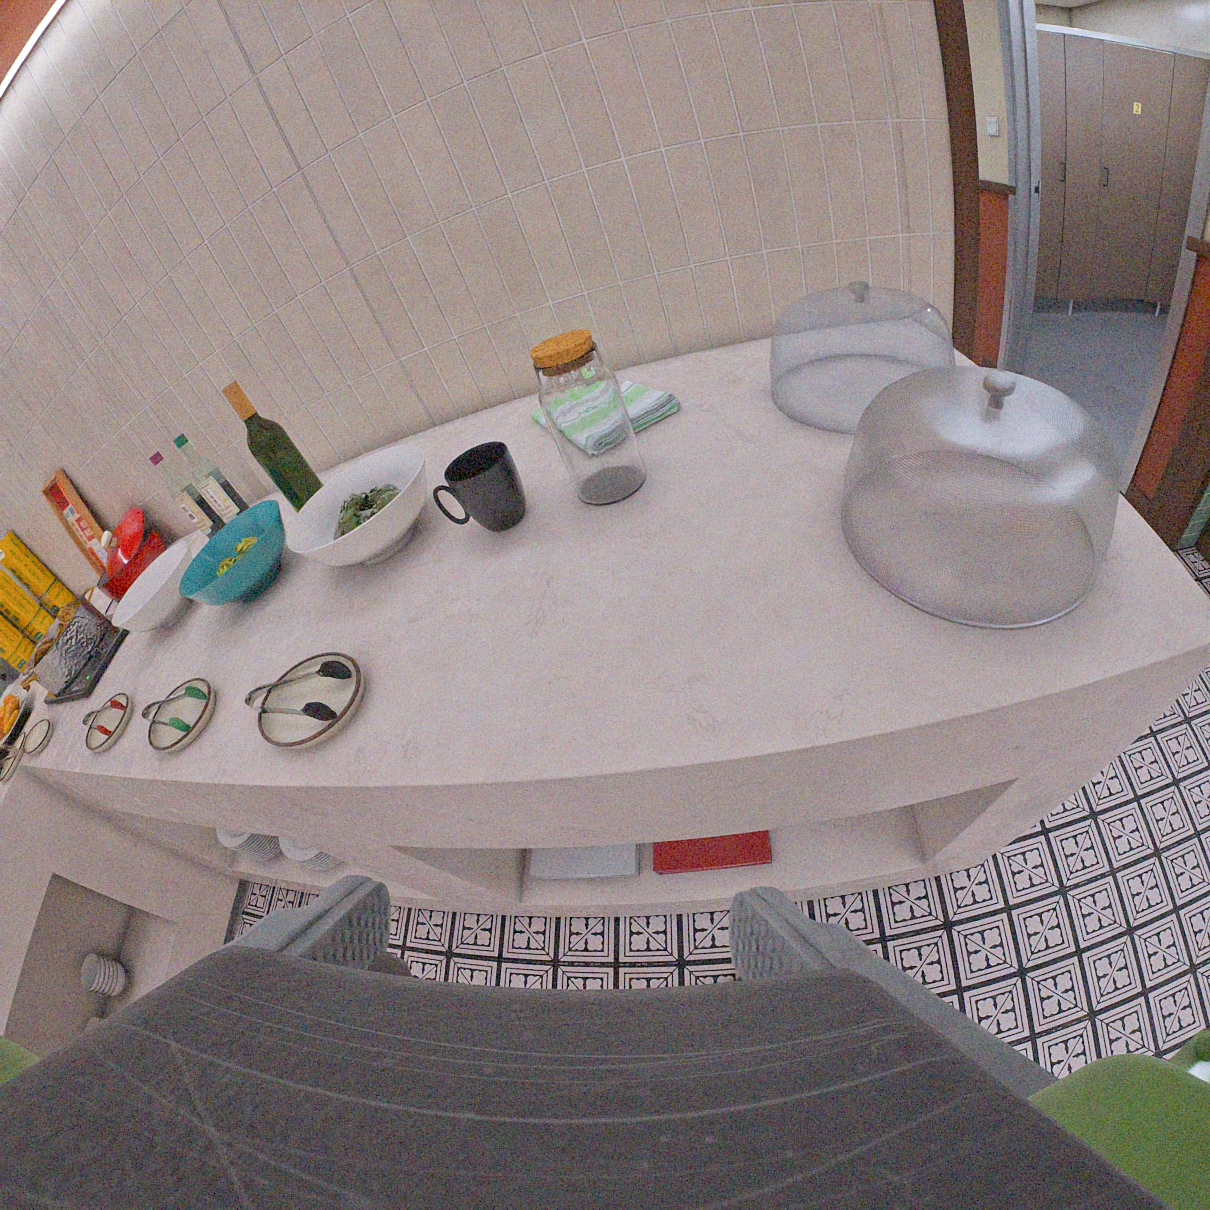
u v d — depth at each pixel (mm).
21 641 1184
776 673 391
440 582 607
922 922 851
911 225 645
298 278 736
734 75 498
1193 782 728
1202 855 619
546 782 394
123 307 699
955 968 758
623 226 704
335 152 570
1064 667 304
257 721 513
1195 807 692
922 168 563
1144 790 791
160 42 329
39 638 1269
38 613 1261
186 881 1142
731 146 590
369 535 597
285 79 452
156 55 344
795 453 576
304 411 955
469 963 1071
